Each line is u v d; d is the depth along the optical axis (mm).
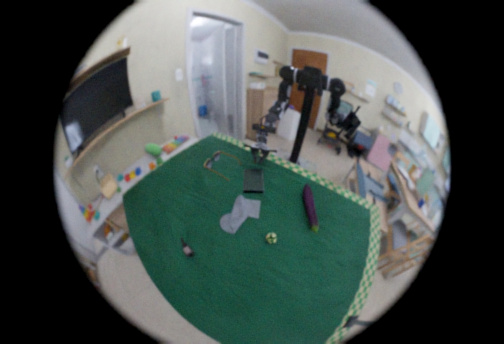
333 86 421
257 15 791
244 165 626
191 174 563
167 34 373
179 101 922
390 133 1303
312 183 537
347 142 2301
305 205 421
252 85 1537
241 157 677
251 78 1577
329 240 318
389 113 1128
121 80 287
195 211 413
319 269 241
